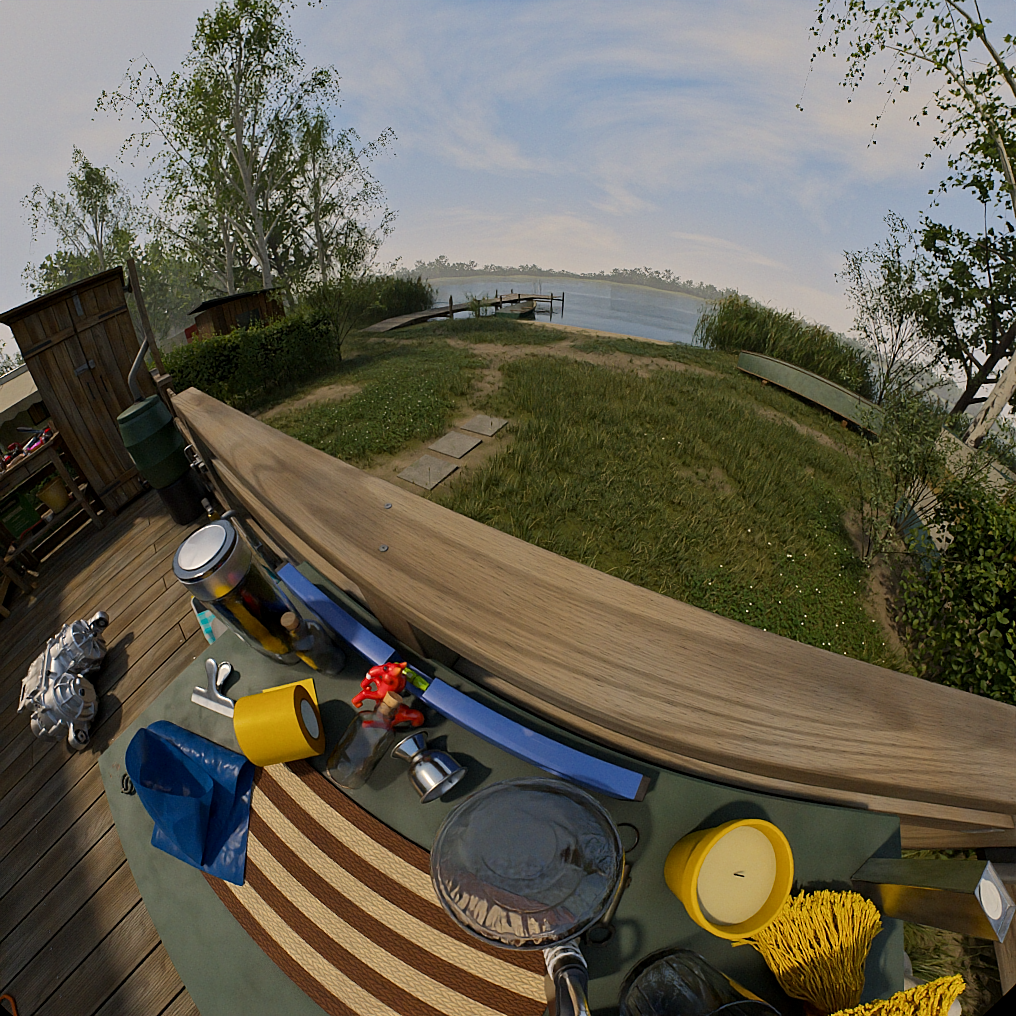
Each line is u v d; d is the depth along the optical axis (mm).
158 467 1190
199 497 1510
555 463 2799
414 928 88
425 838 158
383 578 200
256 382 4385
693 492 2482
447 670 292
